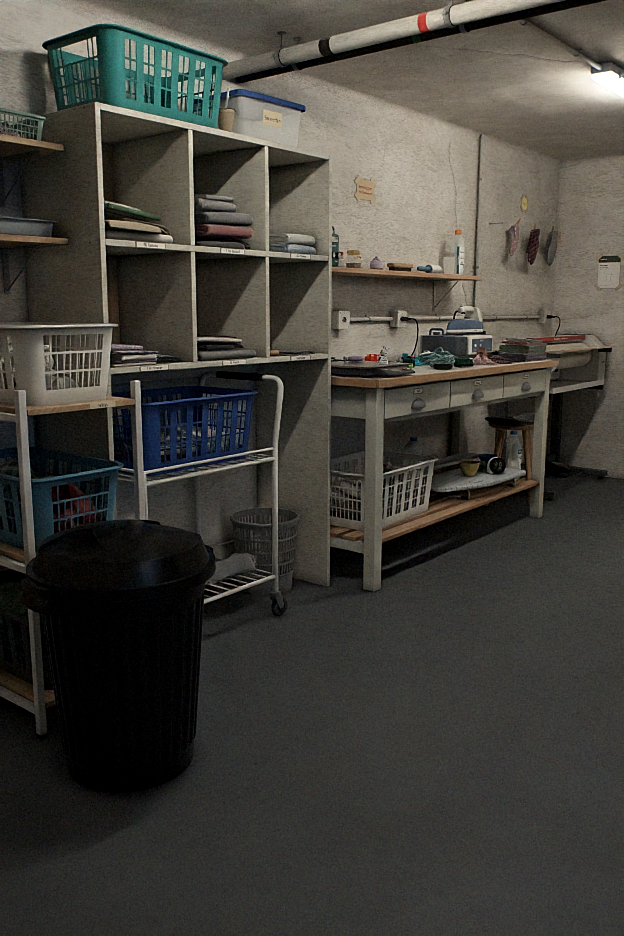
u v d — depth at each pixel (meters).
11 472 2.453
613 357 5.709
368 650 2.880
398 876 1.728
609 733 2.312
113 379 3.016
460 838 1.853
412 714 2.424
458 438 4.940
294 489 3.575
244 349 3.038
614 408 5.754
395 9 2.828
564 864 1.763
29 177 2.634
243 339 3.142
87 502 2.431
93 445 2.621
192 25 2.993
